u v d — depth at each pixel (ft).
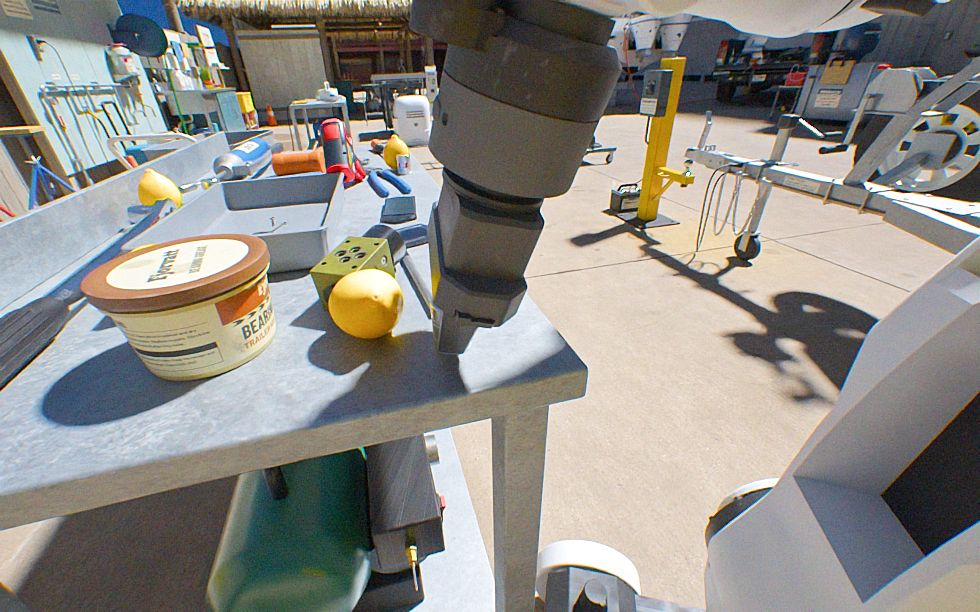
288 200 2.304
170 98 19.019
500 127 0.633
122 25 15.670
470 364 1.017
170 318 0.896
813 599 0.863
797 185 6.076
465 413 0.951
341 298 1.010
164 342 0.925
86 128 13.327
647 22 29.644
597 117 0.676
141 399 0.947
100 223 1.902
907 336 0.812
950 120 19.645
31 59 11.564
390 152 2.936
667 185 8.841
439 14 0.538
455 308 0.794
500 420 1.130
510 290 0.797
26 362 1.065
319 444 0.882
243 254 1.032
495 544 1.523
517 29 0.569
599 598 2.145
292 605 1.668
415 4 0.554
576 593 2.277
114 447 0.825
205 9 30.259
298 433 0.855
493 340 1.103
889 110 4.911
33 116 11.349
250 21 42.722
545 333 1.123
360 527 1.952
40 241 1.553
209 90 19.980
